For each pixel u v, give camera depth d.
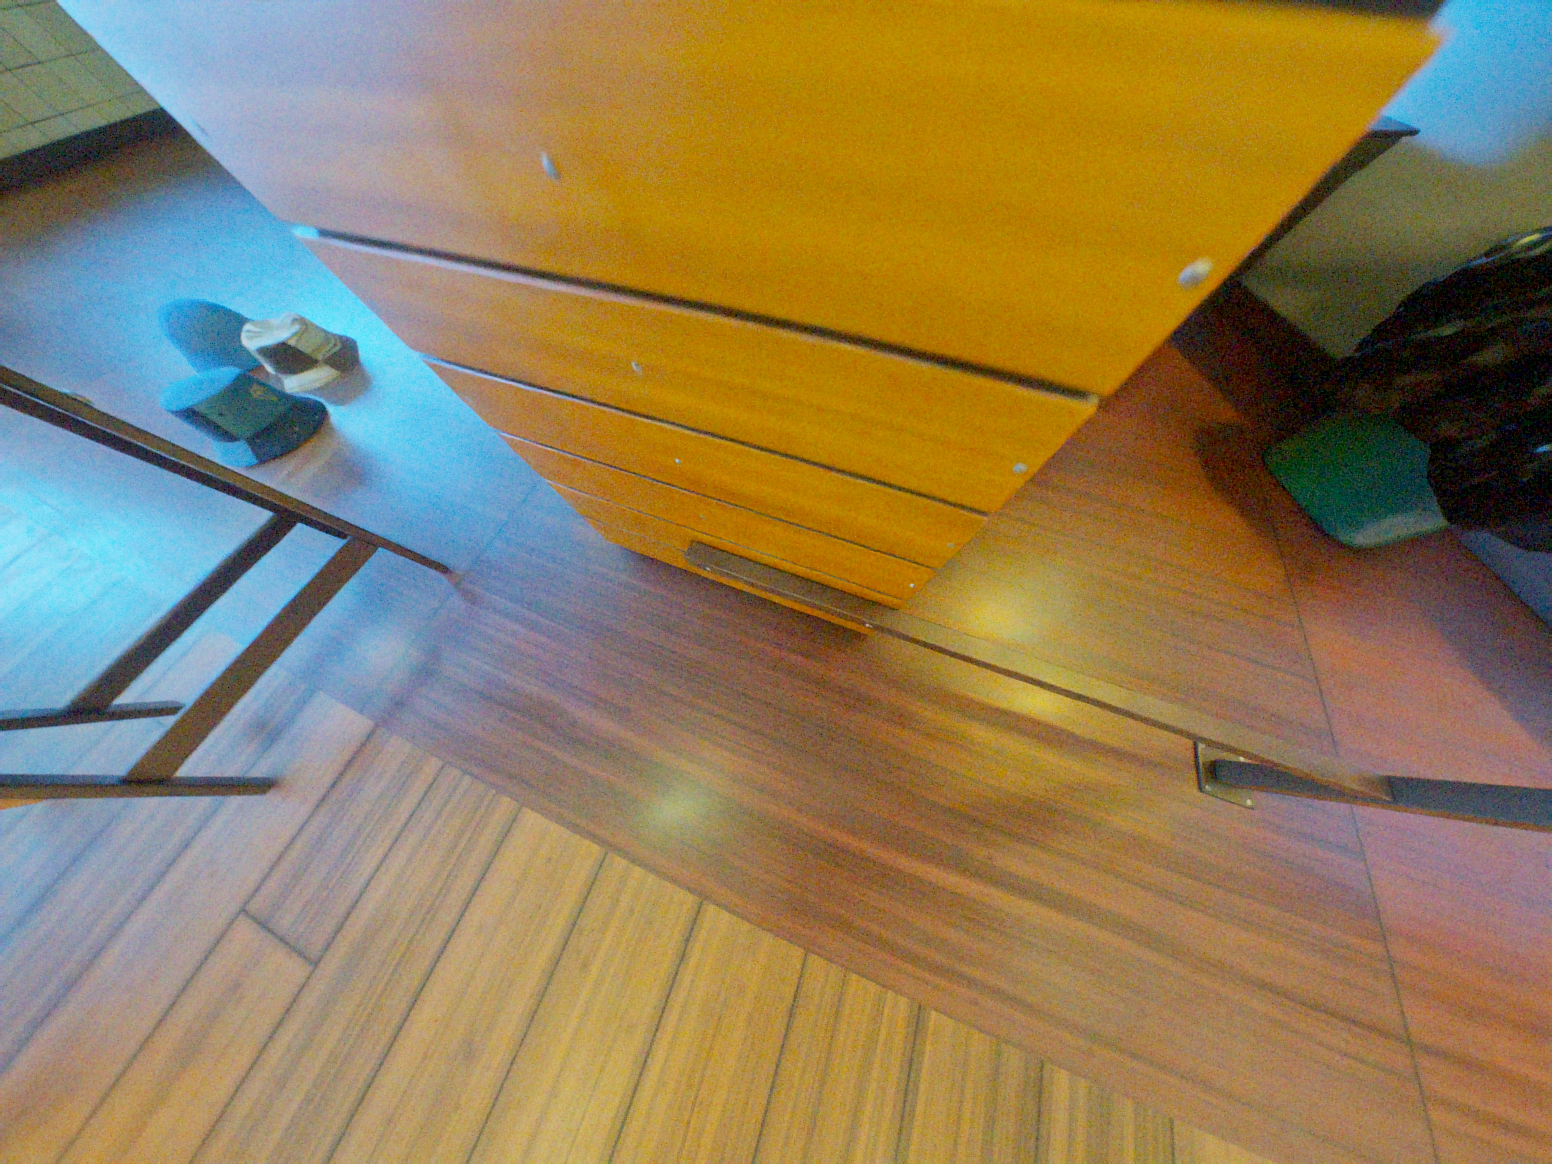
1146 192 0.097
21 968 0.421
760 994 0.425
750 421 0.244
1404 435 0.595
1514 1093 0.371
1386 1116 0.368
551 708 0.573
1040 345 0.141
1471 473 0.508
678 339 0.204
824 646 0.618
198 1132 0.365
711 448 0.289
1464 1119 0.364
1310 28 0.069
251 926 0.447
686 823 0.505
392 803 0.512
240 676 0.478
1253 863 0.476
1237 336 1.015
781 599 0.602
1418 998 0.410
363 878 0.472
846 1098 0.386
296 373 0.905
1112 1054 0.398
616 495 0.455
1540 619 0.627
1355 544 0.686
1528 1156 0.349
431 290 0.239
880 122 0.104
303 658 0.606
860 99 0.102
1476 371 0.495
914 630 0.438
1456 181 0.660
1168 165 0.092
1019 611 0.644
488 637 0.624
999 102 0.093
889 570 0.366
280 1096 0.380
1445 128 0.662
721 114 0.115
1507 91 0.597
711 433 0.279
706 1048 0.404
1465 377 0.506
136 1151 0.357
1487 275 0.484
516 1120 0.377
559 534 0.717
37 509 0.751
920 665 0.603
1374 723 0.553
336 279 1.171
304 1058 0.394
